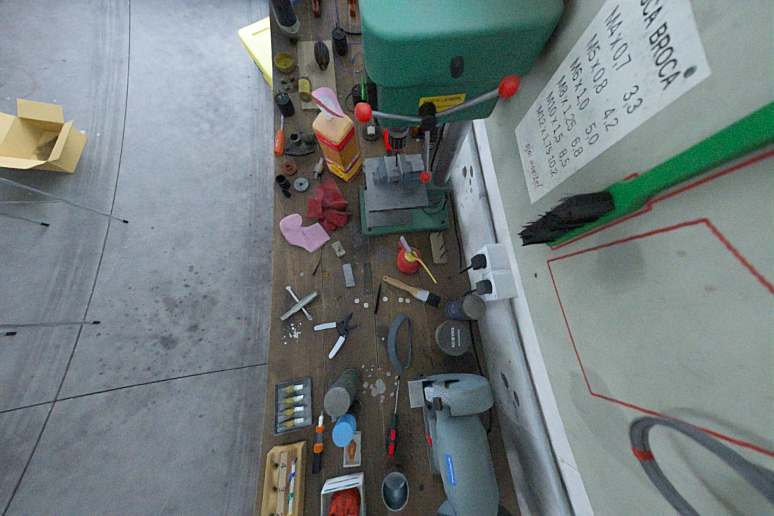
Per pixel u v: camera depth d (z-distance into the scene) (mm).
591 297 328
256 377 1583
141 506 1441
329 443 718
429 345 795
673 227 240
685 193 233
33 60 2166
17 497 1469
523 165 436
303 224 895
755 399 216
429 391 613
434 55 343
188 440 1504
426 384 693
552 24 330
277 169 954
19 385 1591
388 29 320
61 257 1780
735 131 194
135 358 1617
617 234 288
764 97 198
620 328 297
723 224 215
